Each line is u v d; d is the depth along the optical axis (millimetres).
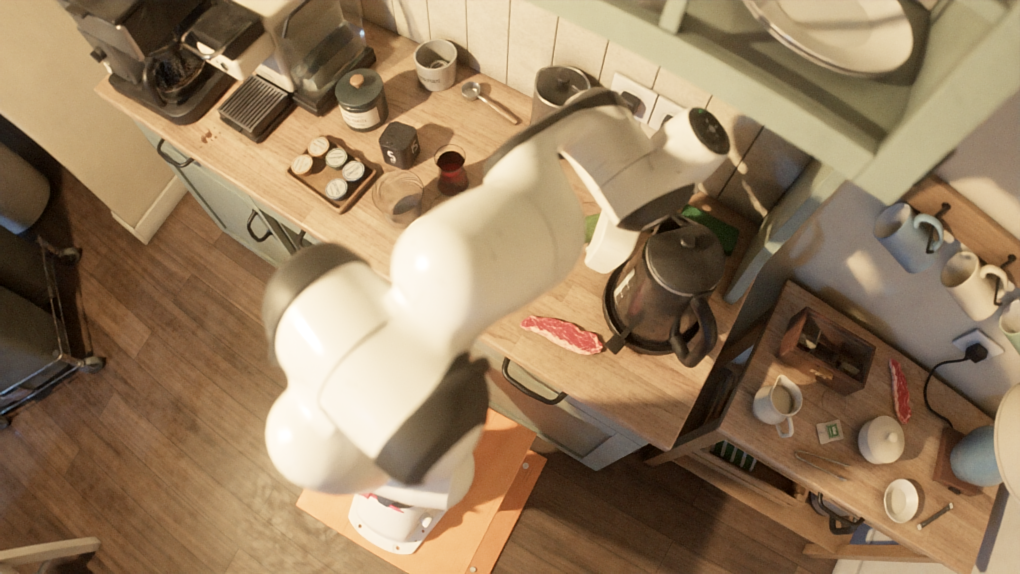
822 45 508
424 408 426
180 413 1749
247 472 1728
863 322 1260
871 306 1196
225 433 1753
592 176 695
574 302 1054
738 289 1036
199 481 1696
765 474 1685
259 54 922
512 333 1025
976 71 340
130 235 1903
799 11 527
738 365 1803
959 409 1215
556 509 1814
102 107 1408
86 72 1295
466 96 1135
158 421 1730
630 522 1826
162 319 1831
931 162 433
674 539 1824
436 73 1098
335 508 1045
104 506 1617
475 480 1092
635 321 973
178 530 1638
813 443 1152
